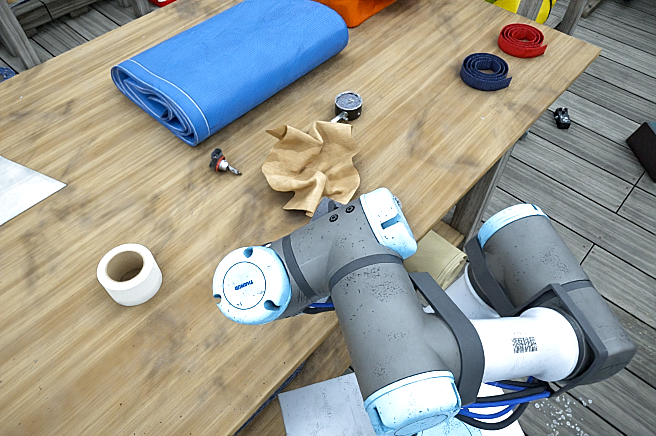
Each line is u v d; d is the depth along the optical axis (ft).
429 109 3.176
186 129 2.868
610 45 8.075
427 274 1.264
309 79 3.360
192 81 2.816
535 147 6.588
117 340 2.188
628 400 4.540
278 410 3.765
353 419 2.452
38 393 2.043
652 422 4.422
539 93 3.286
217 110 2.817
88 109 3.149
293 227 2.582
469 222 4.627
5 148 2.926
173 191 2.729
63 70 3.400
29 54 7.373
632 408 4.496
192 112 2.727
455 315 1.141
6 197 2.687
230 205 2.670
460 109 3.179
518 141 6.658
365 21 3.815
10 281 2.369
